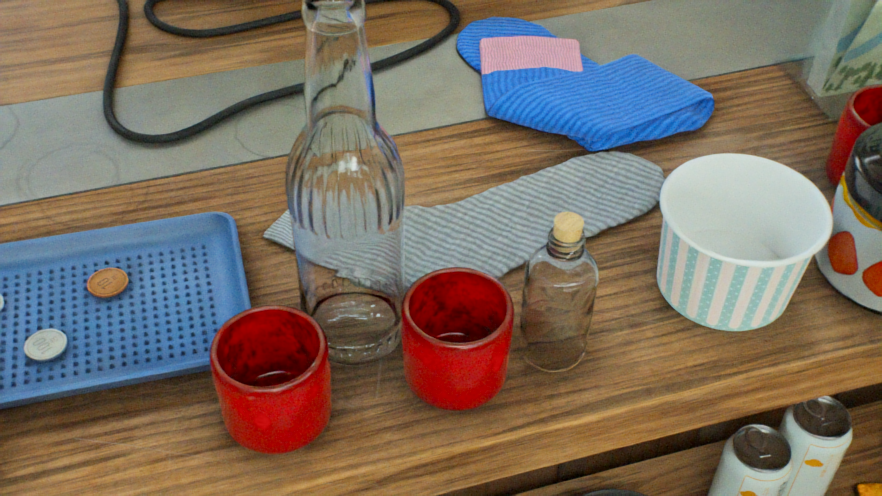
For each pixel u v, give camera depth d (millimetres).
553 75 782
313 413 546
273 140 746
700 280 601
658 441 1200
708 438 1216
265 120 761
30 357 595
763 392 617
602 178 712
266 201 701
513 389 592
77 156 731
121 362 599
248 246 671
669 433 618
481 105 776
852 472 1154
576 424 582
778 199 641
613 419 590
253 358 578
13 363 598
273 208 696
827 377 627
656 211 697
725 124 763
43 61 812
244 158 731
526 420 578
